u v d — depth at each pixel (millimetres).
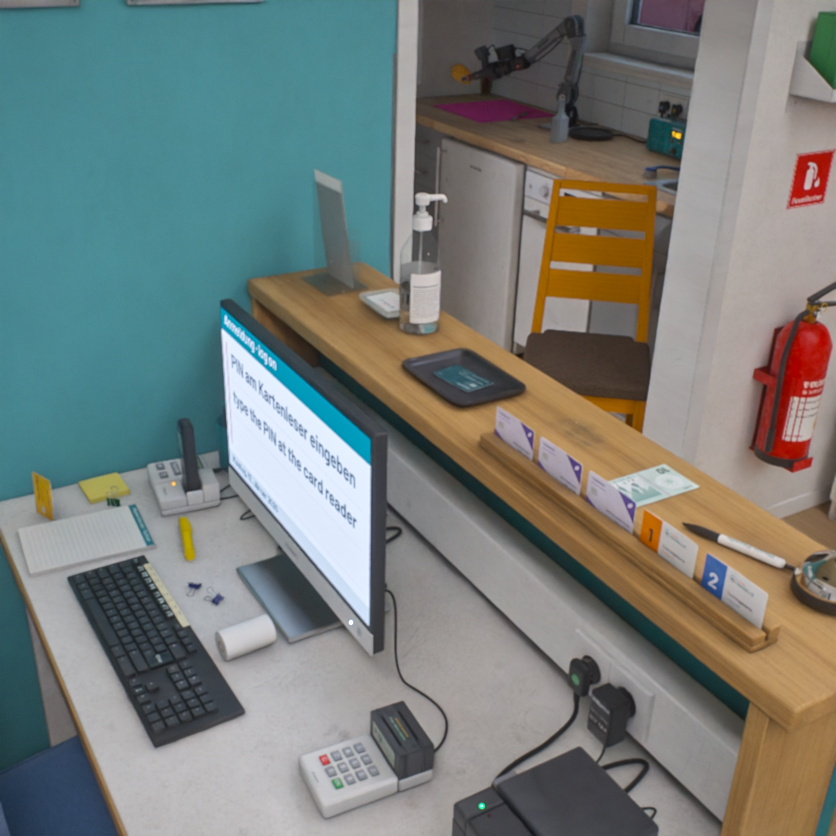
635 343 3382
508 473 1368
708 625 1094
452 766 1386
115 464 2055
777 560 1189
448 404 1547
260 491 1735
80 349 1921
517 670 1560
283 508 1654
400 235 2167
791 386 2893
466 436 1458
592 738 1439
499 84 5037
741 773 1074
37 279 1828
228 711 1450
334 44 1933
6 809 1640
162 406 2056
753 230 2740
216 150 1899
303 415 1495
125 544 1812
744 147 2582
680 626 1102
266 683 1519
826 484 3434
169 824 1287
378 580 1412
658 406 3005
